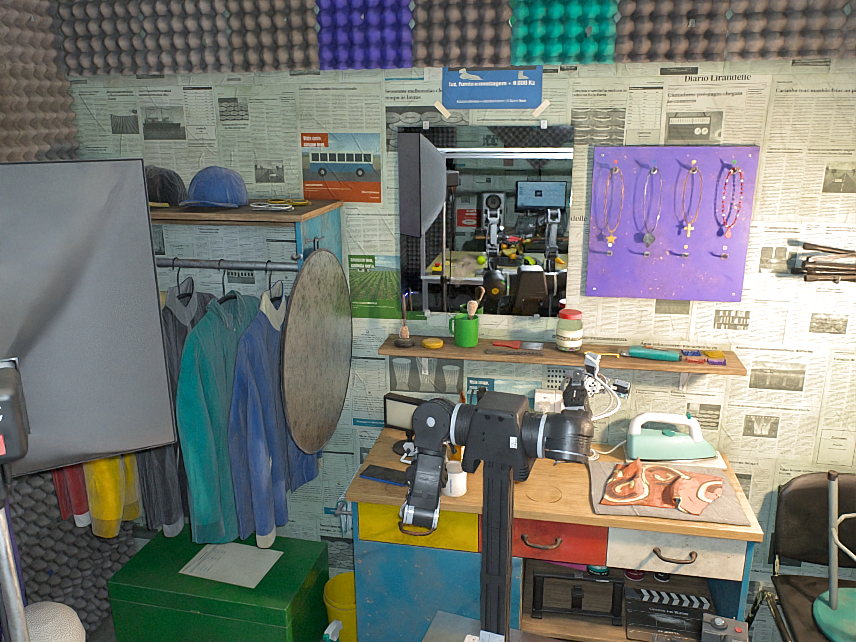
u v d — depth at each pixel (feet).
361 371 7.922
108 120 7.688
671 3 6.220
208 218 6.447
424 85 6.933
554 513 6.274
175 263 6.852
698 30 6.232
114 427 3.248
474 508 6.417
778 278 6.777
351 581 8.462
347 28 6.900
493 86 6.801
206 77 7.337
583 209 6.954
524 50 6.564
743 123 6.466
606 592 7.351
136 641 7.892
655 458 7.114
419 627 6.983
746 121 6.457
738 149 6.490
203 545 8.392
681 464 7.065
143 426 3.598
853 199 6.461
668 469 6.939
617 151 6.702
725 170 6.561
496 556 5.332
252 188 7.575
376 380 7.921
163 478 6.516
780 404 7.105
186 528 8.746
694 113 6.524
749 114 6.436
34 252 2.939
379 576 6.909
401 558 6.800
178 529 6.816
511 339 7.477
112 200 3.315
